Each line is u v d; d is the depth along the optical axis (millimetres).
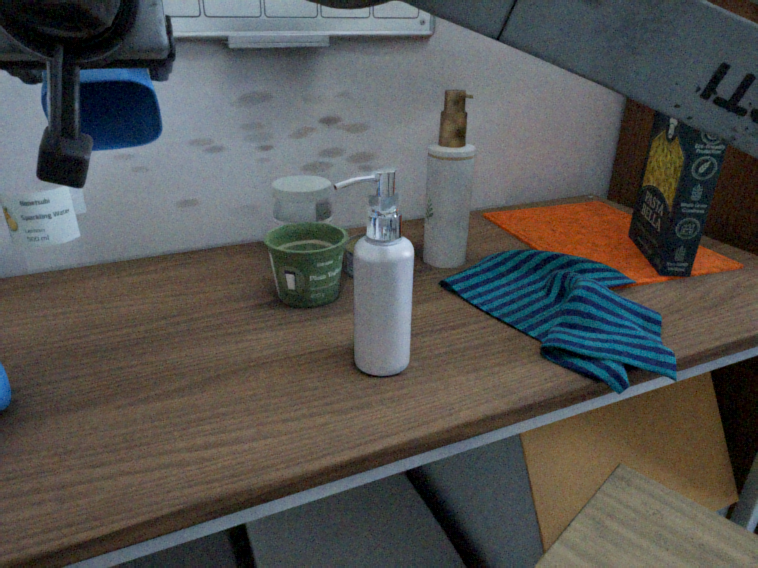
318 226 628
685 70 163
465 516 838
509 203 934
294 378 478
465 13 166
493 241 771
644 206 726
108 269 677
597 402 511
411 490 906
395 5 713
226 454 395
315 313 582
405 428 422
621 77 166
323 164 772
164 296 614
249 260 705
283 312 584
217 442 406
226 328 553
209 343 528
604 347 501
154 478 374
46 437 410
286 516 859
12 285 635
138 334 541
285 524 844
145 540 351
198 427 421
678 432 750
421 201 862
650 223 702
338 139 766
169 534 372
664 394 749
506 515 726
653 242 688
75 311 582
